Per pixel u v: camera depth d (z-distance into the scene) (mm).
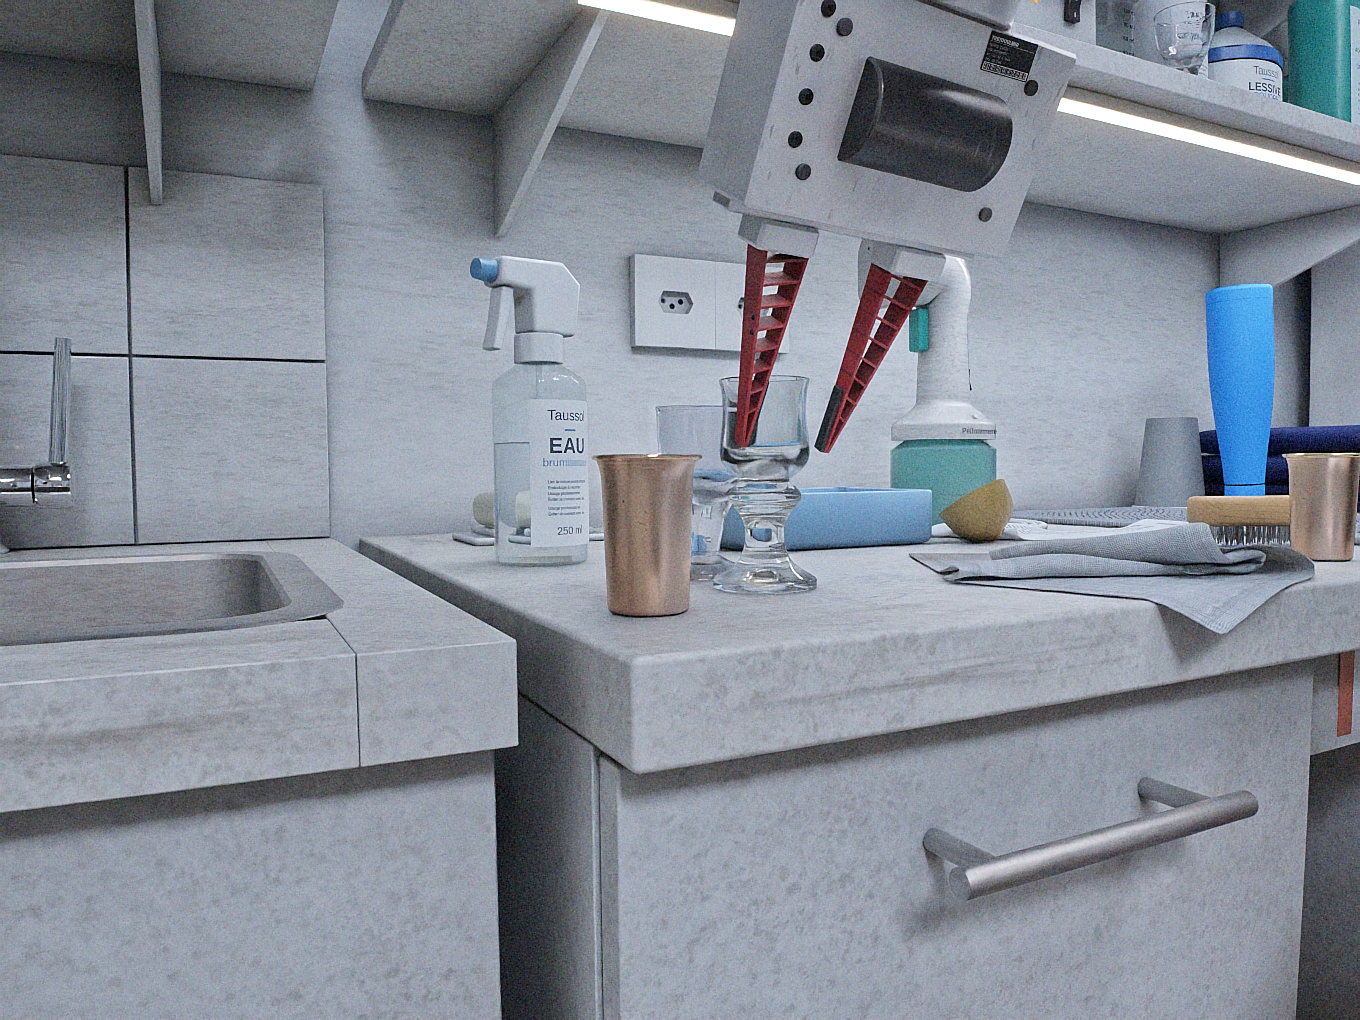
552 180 902
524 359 579
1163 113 851
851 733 339
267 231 785
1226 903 476
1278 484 1149
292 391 800
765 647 322
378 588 477
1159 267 1284
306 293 801
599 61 751
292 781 323
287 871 324
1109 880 435
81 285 728
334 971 332
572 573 538
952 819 390
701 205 973
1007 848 405
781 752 351
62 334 723
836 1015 368
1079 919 427
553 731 375
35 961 291
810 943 361
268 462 794
